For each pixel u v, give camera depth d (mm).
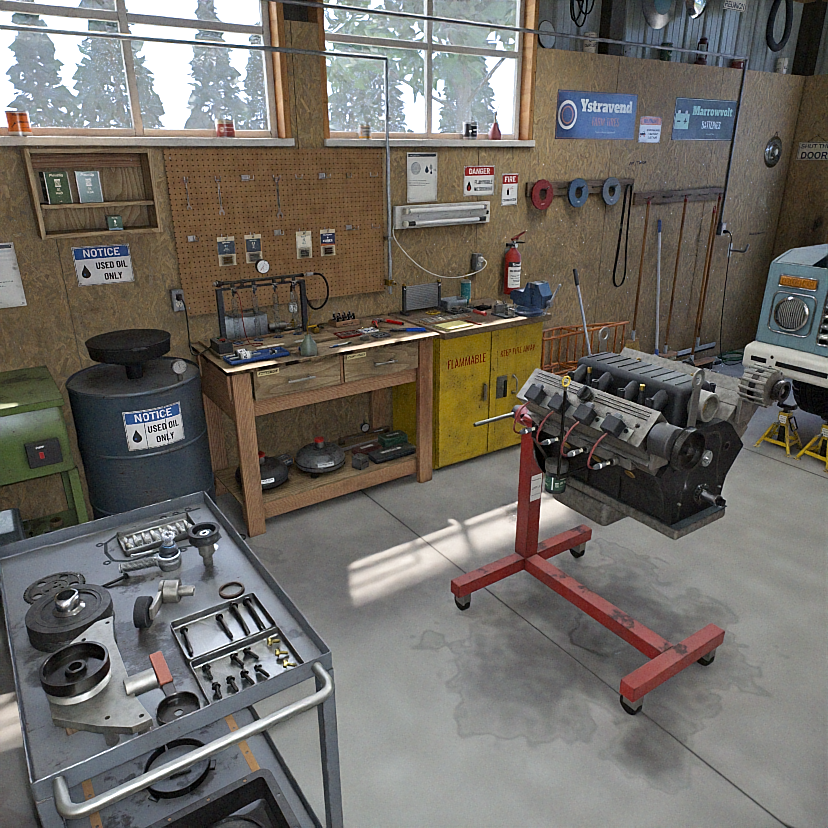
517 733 2241
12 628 1515
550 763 2131
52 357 3138
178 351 3464
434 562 3178
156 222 3077
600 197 4857
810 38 5762
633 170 4966
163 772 1131
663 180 5188
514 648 2625
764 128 5717
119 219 2990
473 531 3436
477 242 4347
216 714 1266
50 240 2990
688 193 5372
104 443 2890
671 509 2085
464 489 3864
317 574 3091
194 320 3462
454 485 3911
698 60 5124
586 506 2423
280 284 3645
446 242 4209
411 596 2935
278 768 1937
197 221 3301
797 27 5774
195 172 3227
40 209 2789
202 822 1742
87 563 1754
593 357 2353
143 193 3140
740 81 5350
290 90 3384
